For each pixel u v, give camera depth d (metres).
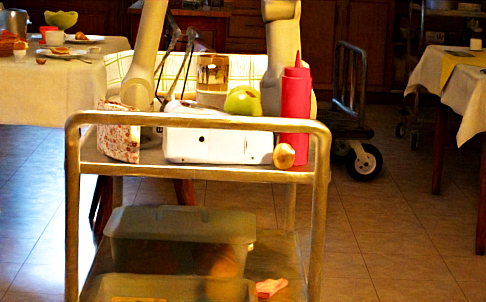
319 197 1.879
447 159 6.403
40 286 3.846
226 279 2.343
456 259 4.407
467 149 6.737
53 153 6.061
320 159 1.866
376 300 3.871
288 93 1.968
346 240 4.619
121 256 2.468
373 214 5.067
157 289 2.256
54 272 4.009
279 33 2.060
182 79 2.665
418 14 8.749
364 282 4.069
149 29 2.065
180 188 4.745
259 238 2.667
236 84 2.664
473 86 4.324
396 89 8.365
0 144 6.234
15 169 5.629
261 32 8.192
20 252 4.228
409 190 5.577
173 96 2.239
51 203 4.989
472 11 6.418
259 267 2.437
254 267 2.436
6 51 4.186
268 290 2.240
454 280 4.132
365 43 8.214
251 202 5.188
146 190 5.323
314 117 2.073
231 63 2.658
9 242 4.351
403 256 4.421
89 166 1.891
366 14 8.171
